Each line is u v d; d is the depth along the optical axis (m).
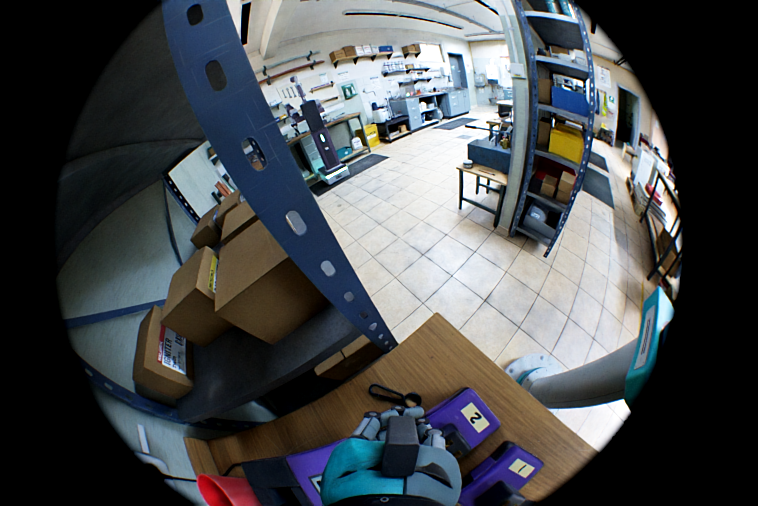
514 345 0.752
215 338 0.261
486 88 4.531
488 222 1.456
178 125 0.255
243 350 0.237
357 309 0.199
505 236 1.294
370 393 0.213
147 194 0.397
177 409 0.136
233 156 0.073
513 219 1.209
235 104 0.061
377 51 2.718
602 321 0.474
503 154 1.078
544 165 0.887
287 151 0.089
